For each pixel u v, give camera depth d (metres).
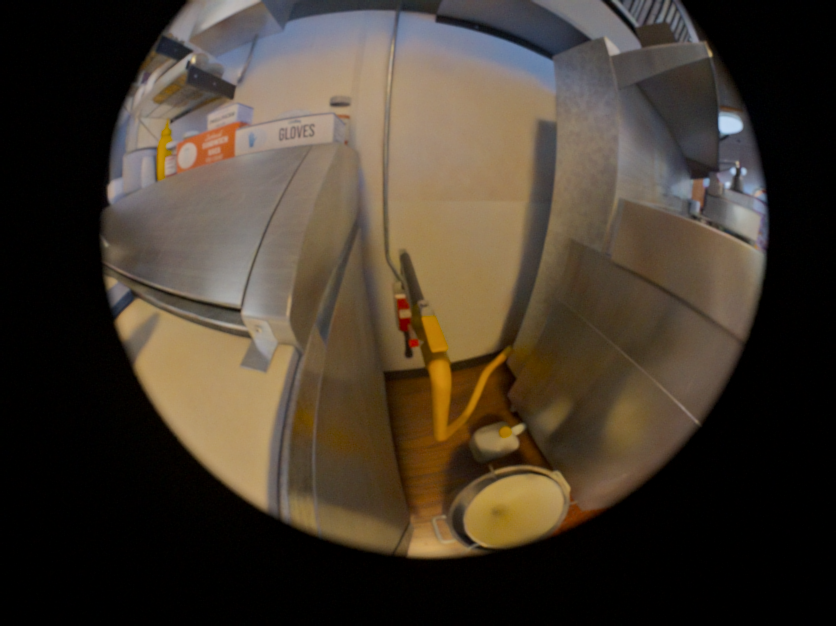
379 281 0.673
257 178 0.195
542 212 0.759
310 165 0.220
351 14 0.380
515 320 0.913
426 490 0.280
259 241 0.136
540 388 0.464
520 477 0.190
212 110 0.335
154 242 0.080
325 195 0.211
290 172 0.210
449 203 0.654
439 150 0.598
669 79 0.143
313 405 0.090
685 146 0.376
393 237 0.642
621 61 0.193
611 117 0.274
